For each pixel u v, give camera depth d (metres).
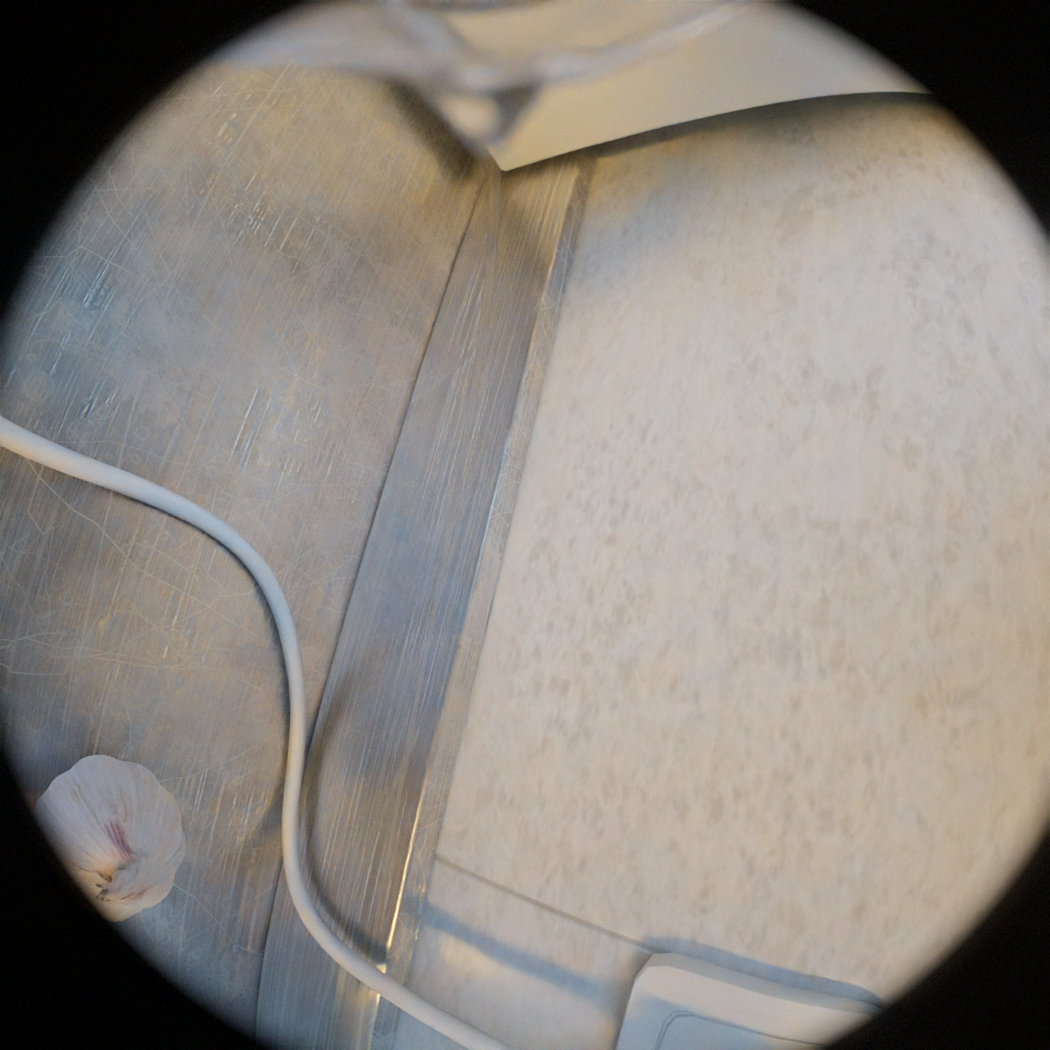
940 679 0.146
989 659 0.141
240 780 0.192
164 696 0.166
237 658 0.191
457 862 0.195
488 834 0.193
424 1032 0.176
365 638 0.226
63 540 0.136
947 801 0.134
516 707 0.205
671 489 0.206
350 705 0.218
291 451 0.207
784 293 0.211
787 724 0.162
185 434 0.168
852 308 0.195
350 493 0.236
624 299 0.249
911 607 0.156
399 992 0.157
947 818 0.133
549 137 0.262
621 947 0.160
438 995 0.179
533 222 0.269
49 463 0.125
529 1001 0.165
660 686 0.183
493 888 0.185
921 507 0.163
